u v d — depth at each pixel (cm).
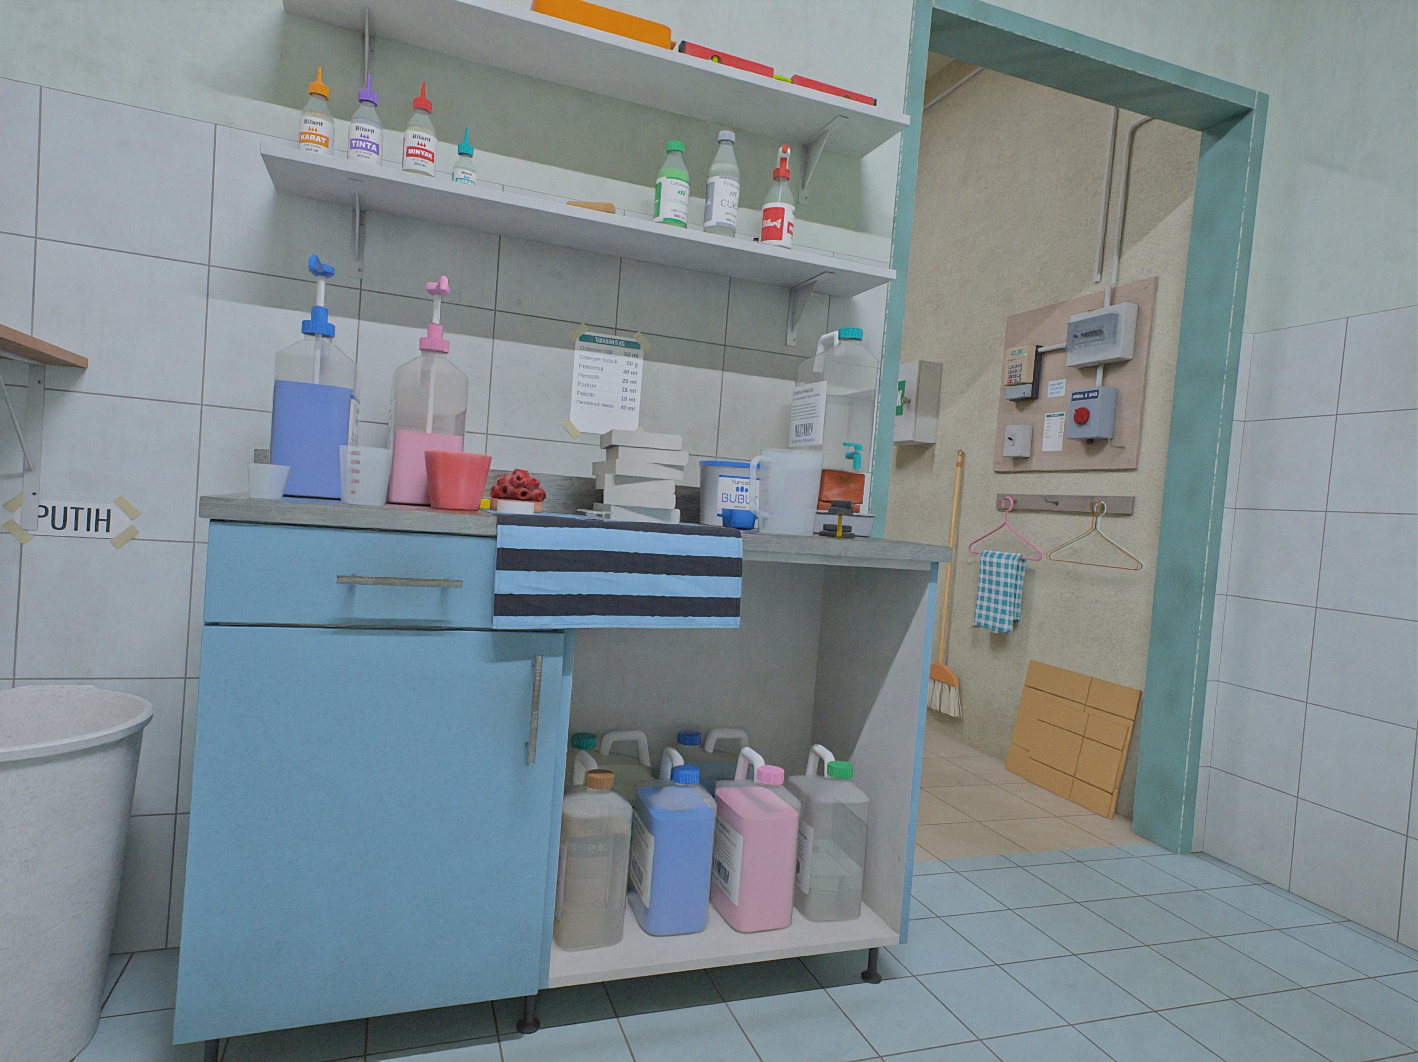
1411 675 202.3
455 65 166.4
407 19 154.4
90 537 150.4
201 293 153.9
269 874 121.3
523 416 174.7
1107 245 296.6
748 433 192.2
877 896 169.2
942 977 168.3
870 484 203.8
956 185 381.0
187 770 157.6
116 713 142.9
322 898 123.9
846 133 185.2
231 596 117.6
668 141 181.9
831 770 165.5
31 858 117.6
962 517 361.6
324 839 123.6
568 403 177.7
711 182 170.7
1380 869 206.2
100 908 128.5
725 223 170.2
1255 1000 170.5
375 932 126.8
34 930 119.3
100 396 149.7
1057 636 306.6
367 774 125.0
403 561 125.0
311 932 123.7
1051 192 324.3
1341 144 225.4
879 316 202.1
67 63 145.6
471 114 167.9
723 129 186.0
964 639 355.3
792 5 189.9
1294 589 228.6
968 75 375.5
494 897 132.5
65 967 123.9
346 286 162.0
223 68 153.2
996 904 202.6
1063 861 232.5
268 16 155.2
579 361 177.9
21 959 118.7
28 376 145.8
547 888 137.3
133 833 155.3
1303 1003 171.1
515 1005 148.2
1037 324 324.4
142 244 150.5
